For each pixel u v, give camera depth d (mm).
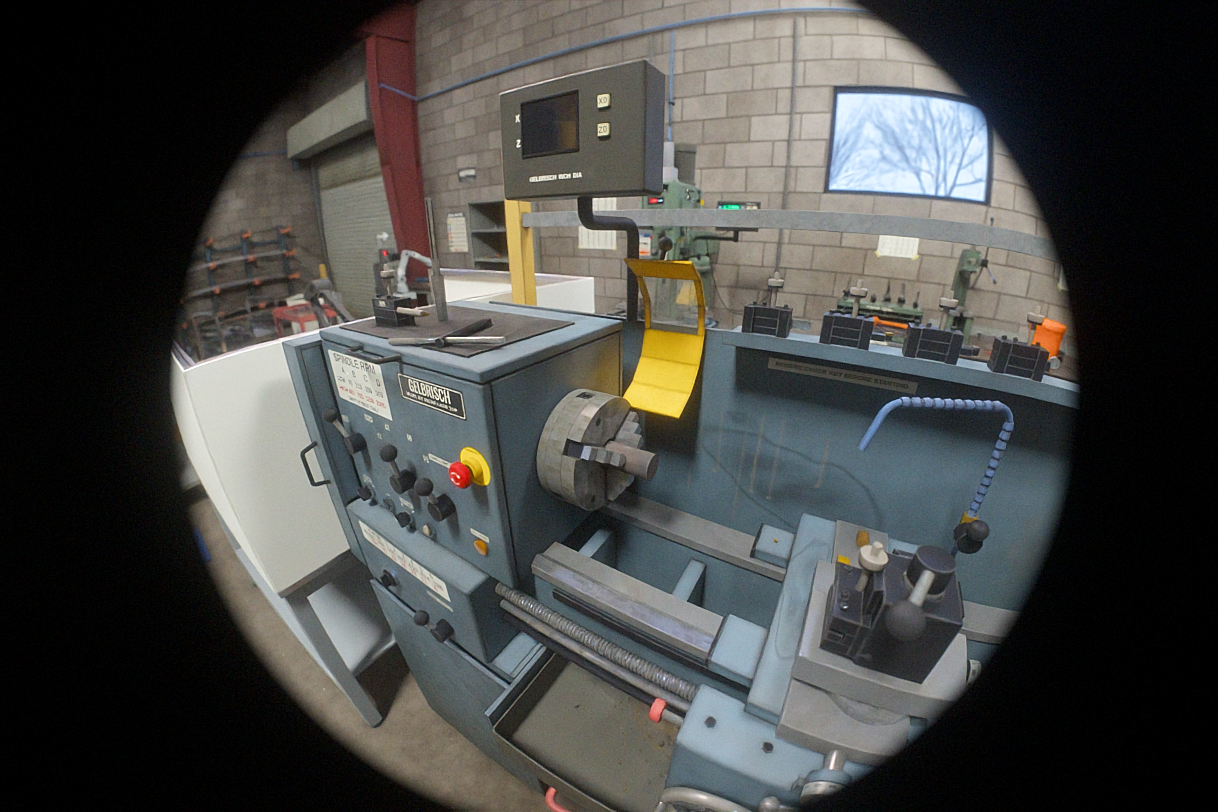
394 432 667
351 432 776
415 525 758
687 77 3118
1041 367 496
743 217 869
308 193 6675
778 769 363
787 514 846
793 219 819
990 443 601
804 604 545
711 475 913
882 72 2425
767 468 835
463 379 520
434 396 560
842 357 601
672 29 3020
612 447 650
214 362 636
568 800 966
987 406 445
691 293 2967
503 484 572
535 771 592
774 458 820
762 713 414
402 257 4295
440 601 702
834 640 363
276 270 6526
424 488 586
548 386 614
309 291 1638
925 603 320
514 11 3627
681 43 3033
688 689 519
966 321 2380
